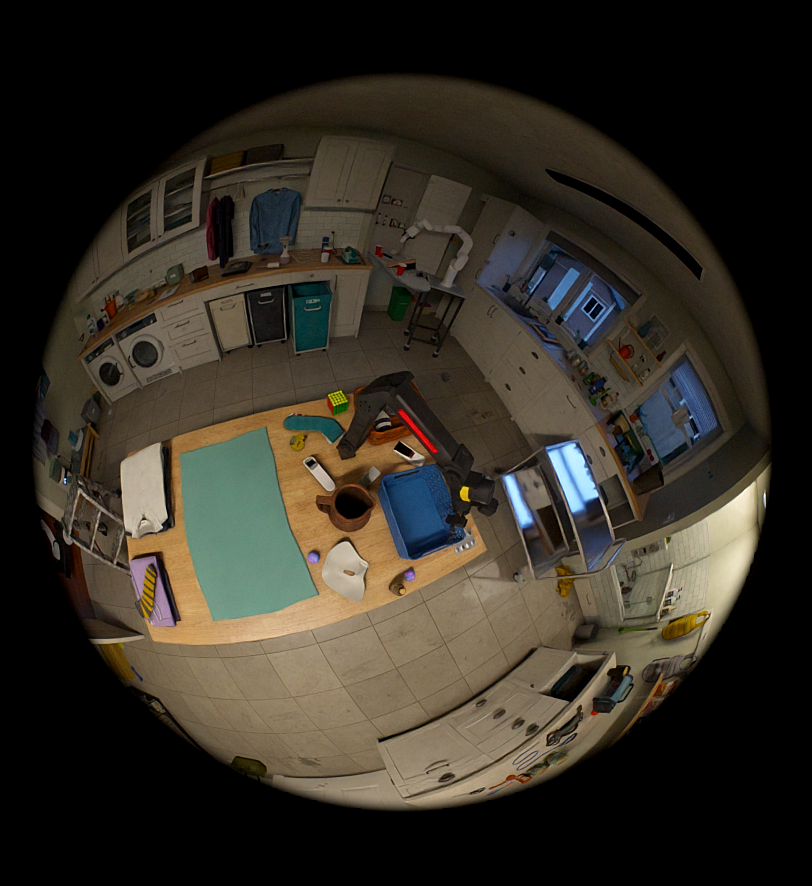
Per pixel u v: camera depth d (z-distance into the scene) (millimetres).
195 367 1750
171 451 609
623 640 824
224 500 614
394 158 1026
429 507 810
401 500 796
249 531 599
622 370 1568
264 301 1642
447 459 504
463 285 2534
